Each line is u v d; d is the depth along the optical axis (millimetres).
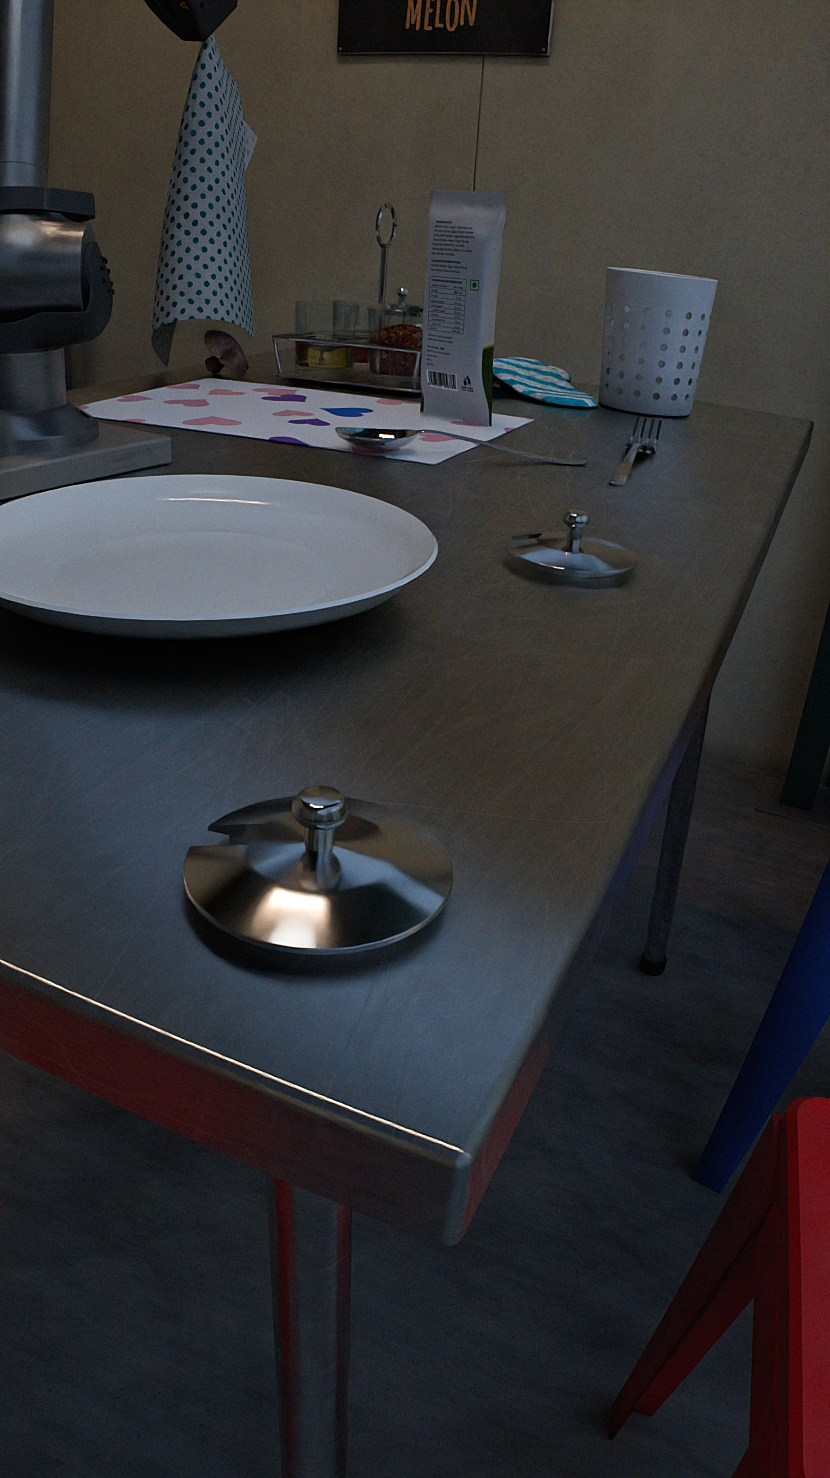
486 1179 217
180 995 231
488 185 1717
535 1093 1201
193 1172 1067
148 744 335
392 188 1786
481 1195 216
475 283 805
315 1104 207
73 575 458
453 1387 869
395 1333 915
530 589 495
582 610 473
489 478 697
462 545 552
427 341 855
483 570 516
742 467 807
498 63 1619
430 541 470
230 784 316
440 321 838
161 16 894
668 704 388
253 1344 895
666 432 920
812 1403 429
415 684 389
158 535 518
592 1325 931
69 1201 1018
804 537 1752
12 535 479
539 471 728
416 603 467
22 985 232
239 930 244
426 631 437
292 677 388
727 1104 1038
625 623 462
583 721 370
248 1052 217
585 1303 952
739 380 1688
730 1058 1266
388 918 250
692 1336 769
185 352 2101
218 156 963
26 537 483
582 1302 953
